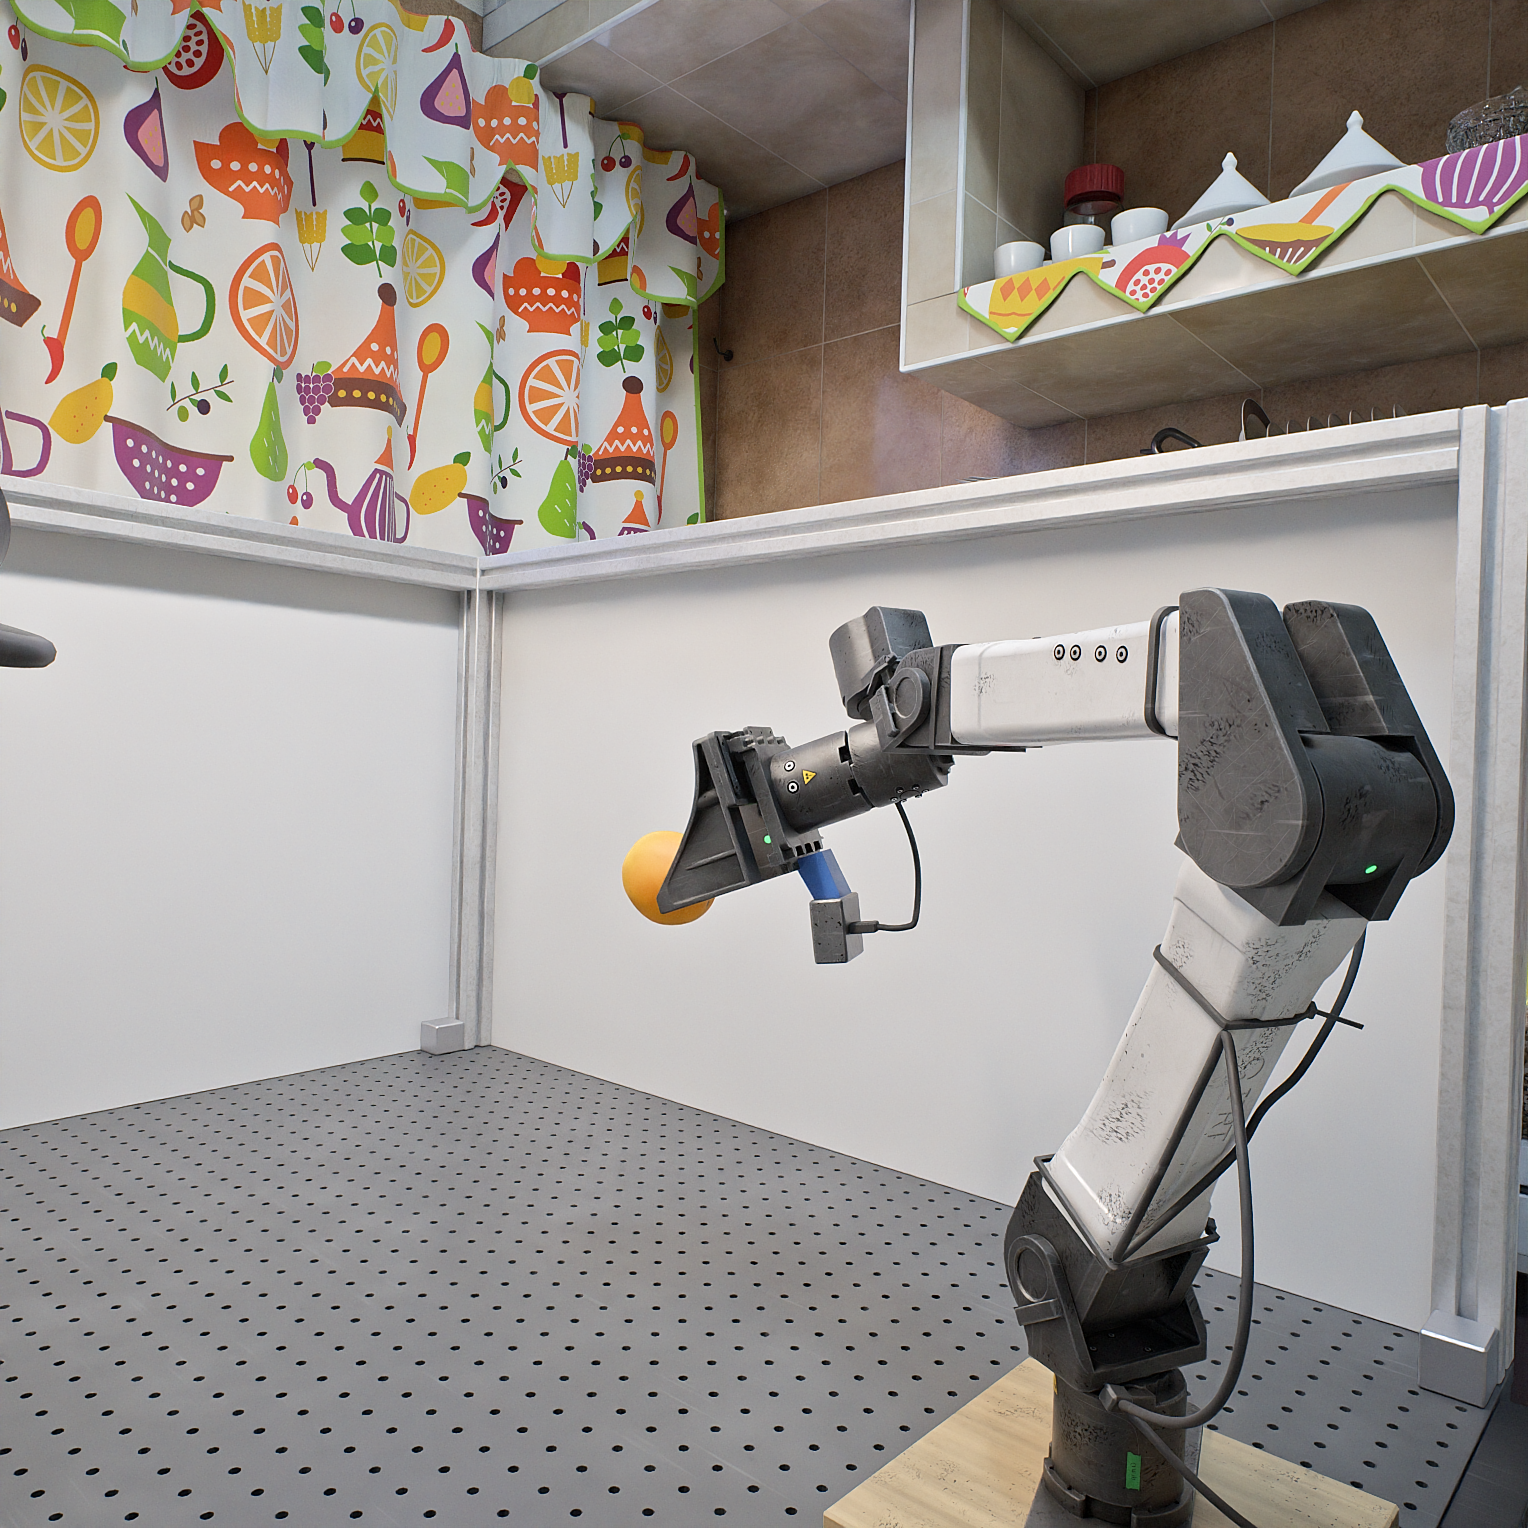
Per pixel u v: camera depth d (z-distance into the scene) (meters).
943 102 1.501
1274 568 0.862
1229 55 1.599
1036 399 1.640
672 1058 1.271
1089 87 1.727
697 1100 1.245
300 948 1.334
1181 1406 0.554
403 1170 1.041
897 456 1.949
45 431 1.353
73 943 1.157
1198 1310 0.582
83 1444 0.625
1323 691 0.503
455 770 1.479
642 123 1.862
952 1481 0.593
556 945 1.404
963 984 1.031
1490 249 1.132
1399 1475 0.631
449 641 1.471
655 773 1.295
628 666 1.326
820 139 1.894
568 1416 0.664
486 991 1.479
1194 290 1.285
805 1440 0.648
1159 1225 0.530
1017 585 1.001
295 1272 0.834
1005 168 1.566
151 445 1.401
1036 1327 0.570
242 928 1.283
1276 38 1.559
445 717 1.469
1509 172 1.088
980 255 1.524
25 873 1.123
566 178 1.756
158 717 1.211
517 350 1.847
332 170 1.590
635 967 1.312
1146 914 0.922
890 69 1.696
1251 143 1.578
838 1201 0.998
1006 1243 0.605
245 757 1.280
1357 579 0.824
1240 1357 0.431
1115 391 1.594
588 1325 0.770
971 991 1.026
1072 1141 0.571
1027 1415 0.655
